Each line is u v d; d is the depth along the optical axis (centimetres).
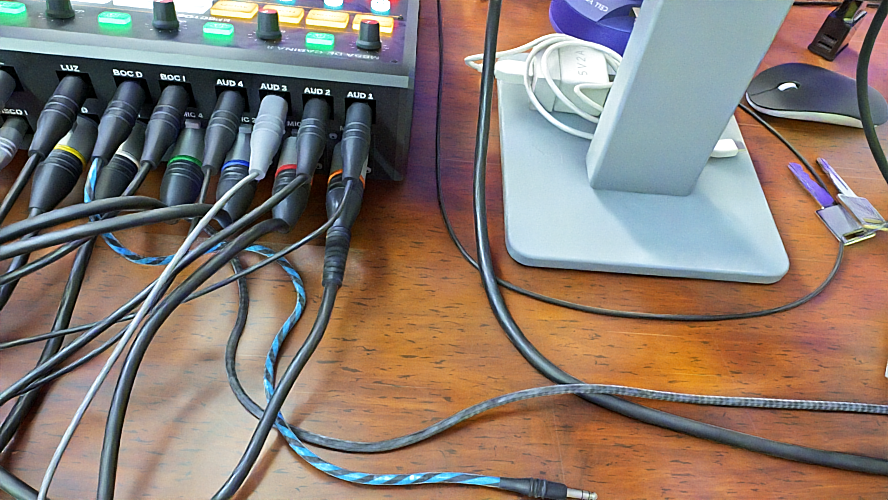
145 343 28.2
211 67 34.2
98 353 29.5
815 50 55.9
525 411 33.0
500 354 34.9
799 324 38.3
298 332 34.3
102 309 33.9
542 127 44.7
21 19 35.0
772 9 32.3
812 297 39.4
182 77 34.7
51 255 29.9
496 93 48.1
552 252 38.1
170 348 33.0
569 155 43.3
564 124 45.1
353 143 33.7
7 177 38.4
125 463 29.3
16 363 31.6
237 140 37.0
